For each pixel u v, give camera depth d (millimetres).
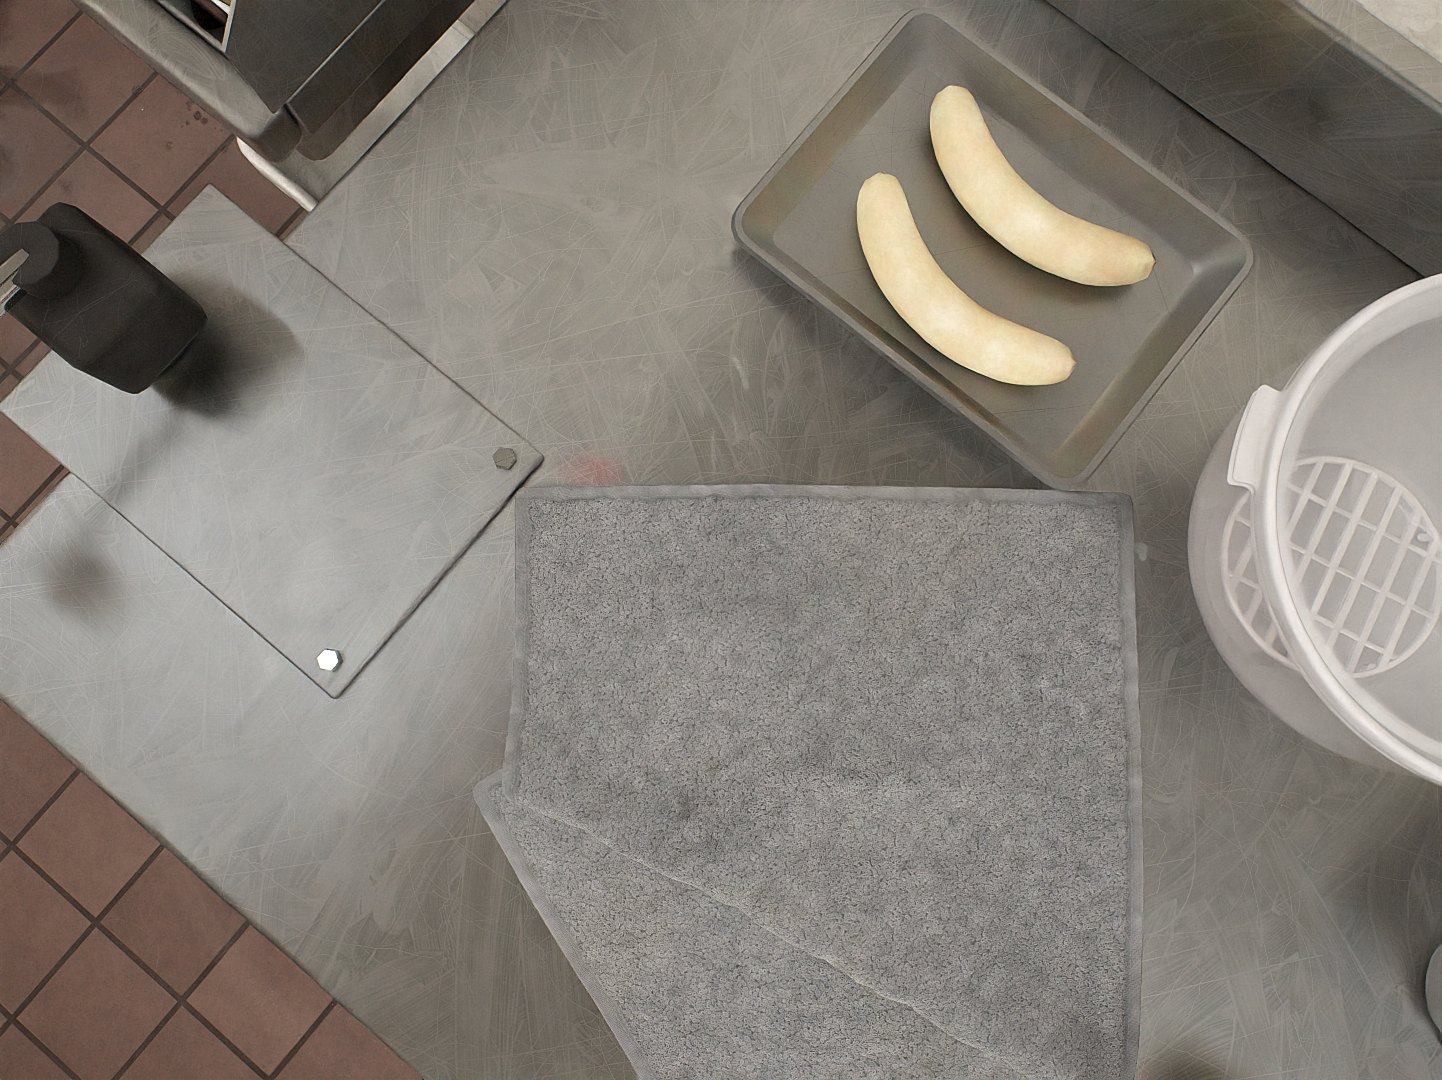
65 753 544
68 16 1578
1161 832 540
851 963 513
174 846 536
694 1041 520
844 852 525
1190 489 566
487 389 572
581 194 588
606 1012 522
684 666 538
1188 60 569
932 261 553
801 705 534
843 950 513
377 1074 1365
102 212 1533
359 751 544
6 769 1418
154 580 556
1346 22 497
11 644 550
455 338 576
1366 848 539
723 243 584
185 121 1554
